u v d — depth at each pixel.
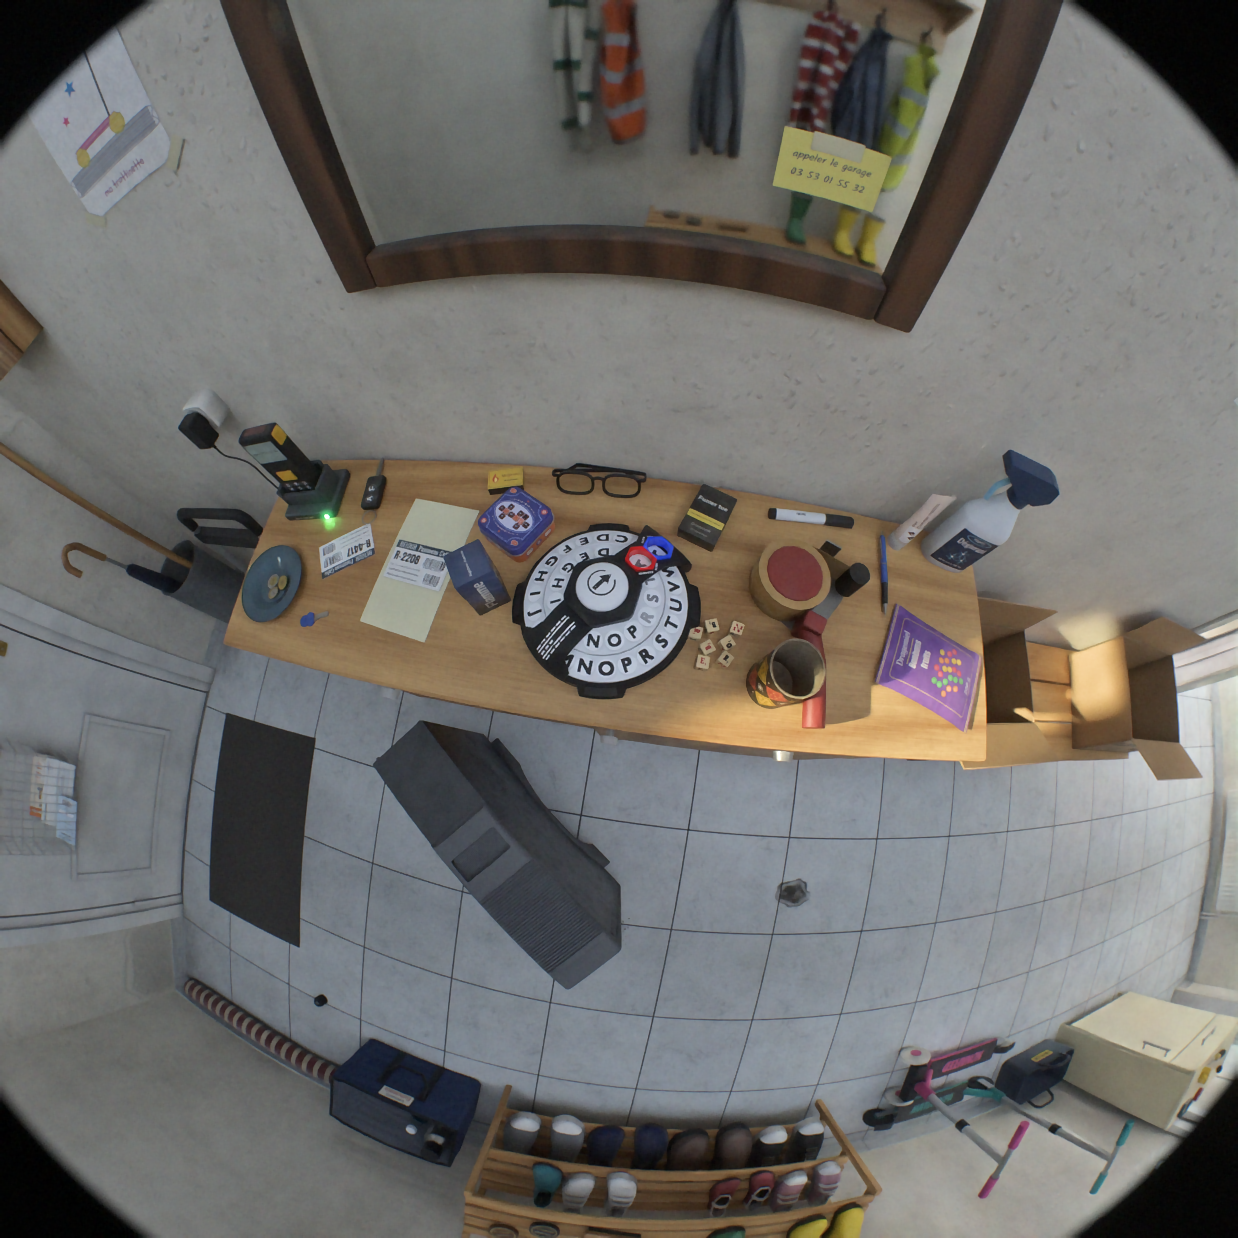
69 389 0.402
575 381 0.491
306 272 0.326
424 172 0.234
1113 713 0.667
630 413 0.533
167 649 1.131
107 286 0.242
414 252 0.304
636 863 1.181
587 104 0.181
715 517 0.593
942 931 1.035
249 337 0.405
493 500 0.634
